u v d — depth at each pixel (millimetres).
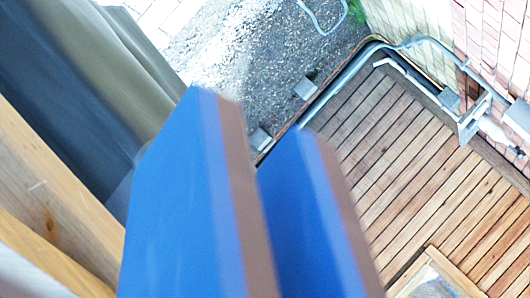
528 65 2650
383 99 5294
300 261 106
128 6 2711
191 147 107
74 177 671
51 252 553
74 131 1647
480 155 5071
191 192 101
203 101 113
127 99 1593
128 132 1555
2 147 622
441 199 5115
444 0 2828
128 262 113
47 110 1661
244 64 3832
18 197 613
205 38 3339
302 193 113
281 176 121
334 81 4686
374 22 4572
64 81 1627
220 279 83
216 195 96
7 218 542
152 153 123
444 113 5162
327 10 4160
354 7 4441
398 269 5125
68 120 1646
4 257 506
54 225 602
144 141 1549
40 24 1610
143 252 108
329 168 118
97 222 618
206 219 93
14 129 651
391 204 5192
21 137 648
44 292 53
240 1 3339
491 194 5038
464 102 4478
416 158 5190
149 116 1599
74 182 659
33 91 1668
